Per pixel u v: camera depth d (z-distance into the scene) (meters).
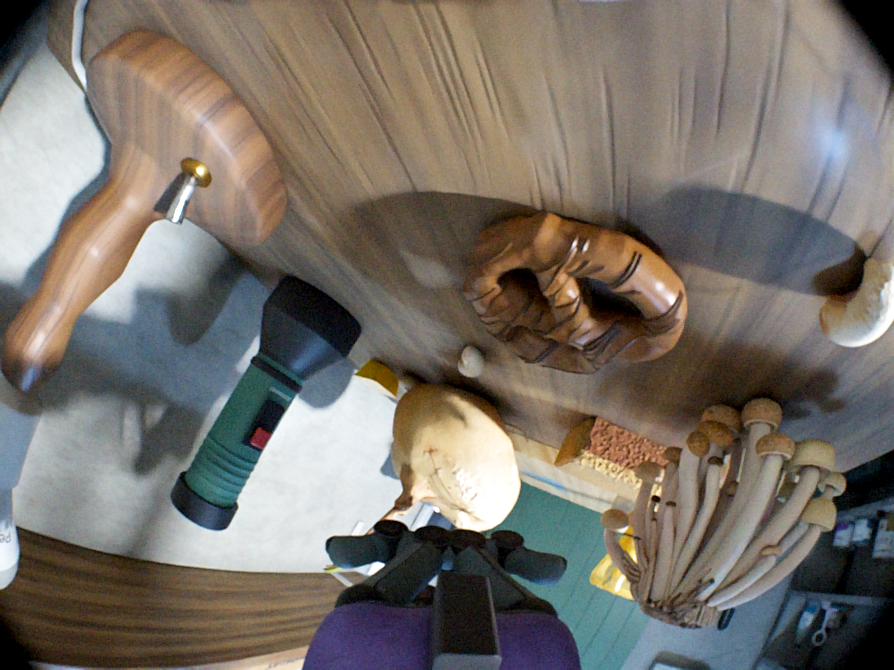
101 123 0.110
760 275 0.067
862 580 0.644
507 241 0.095
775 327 0.076
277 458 0.422
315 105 0.094
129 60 0.072
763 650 0.826
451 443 0.242
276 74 0.086
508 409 0.288
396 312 0.219
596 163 0.071
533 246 0.090
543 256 0.090
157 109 0.088
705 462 0.110
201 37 0.078
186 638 0.205
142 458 0.267
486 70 0.063
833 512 0.061
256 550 0.417
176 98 0.085
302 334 0.250
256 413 0.242
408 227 0.133
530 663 0.074
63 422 0.194
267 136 0.118
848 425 0.079
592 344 0.110
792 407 0.095
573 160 0.074
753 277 0.069
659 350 0.097
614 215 0.081
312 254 0.203
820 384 0.078
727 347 0.095
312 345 0.254
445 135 0.085
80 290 0.108
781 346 0.079
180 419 0.300
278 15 0.065
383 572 0.119
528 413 0.271
